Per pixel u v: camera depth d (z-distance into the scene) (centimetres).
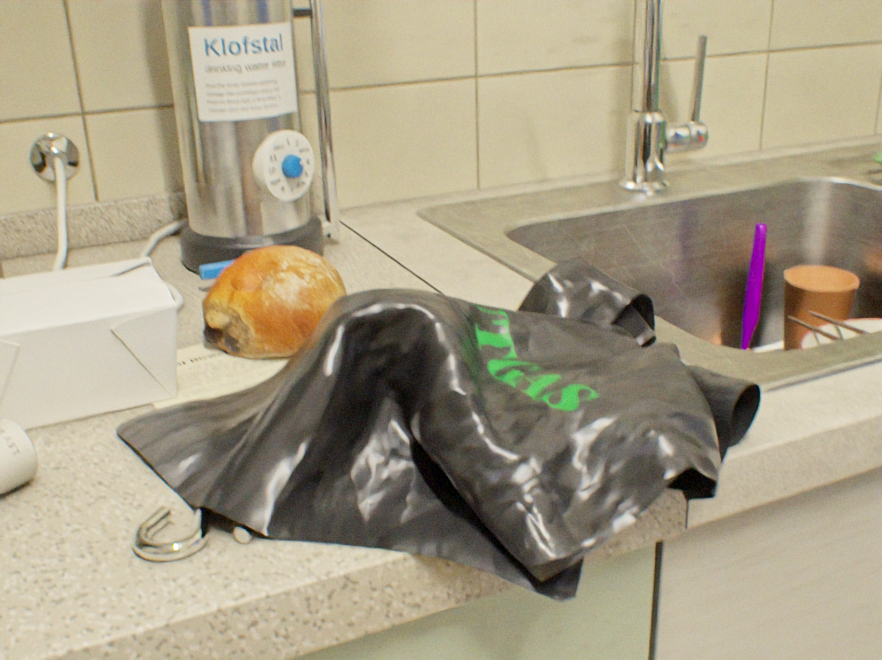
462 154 105.3
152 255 87.6
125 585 42.1
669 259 102.5
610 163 113.8
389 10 96.6
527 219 94.3
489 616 49.9
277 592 41.5
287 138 78.6
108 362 56.4
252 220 79.6
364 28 96.1
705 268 104.9
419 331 48.0
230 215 79.3
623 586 53.4
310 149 80.9
